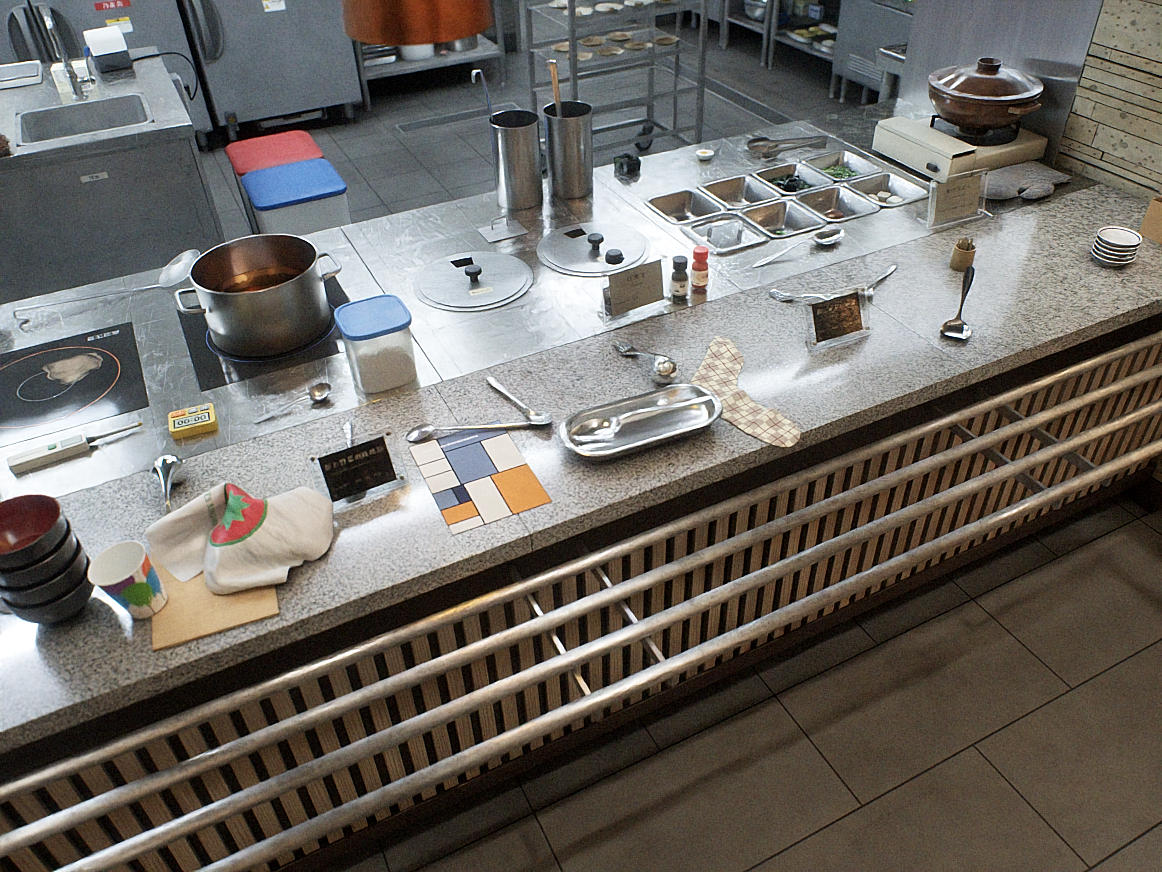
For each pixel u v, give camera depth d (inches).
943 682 81.78
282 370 69.30
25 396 67.59
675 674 50.06
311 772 45.61
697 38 239.68
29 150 104.53
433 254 83.35
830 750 76.84
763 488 60.88
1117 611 87.47
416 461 60.40
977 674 82.34
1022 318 71.98
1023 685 81.29
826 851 70.14
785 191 94.71
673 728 78.92
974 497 81.67
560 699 68.93
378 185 171.29
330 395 66.58
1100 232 78.04
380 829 67.23
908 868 68.94
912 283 76.74
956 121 92.91
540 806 73.69
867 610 88.46
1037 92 90.29
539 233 86.04
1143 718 78.35
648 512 61.03
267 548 52.11
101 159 108.24
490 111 85.56
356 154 183.63
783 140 100.49
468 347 71.04
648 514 61.15
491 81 217.04
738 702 80.78
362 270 81.35
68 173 107.46
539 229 86.70
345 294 78.08
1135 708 79.13
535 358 69.57
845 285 76.80
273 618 50.28
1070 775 74.44
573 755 77.18
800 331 71.44
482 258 81.97
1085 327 70.80
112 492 58.90
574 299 76.30
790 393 65.13
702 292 76.59
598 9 150.01
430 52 206.31
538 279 79.14
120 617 50.66
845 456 63.19
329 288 78.96
